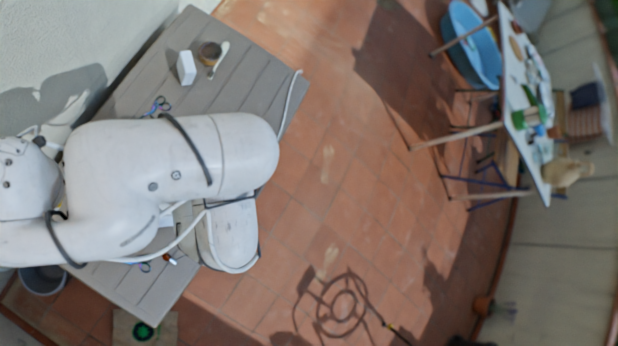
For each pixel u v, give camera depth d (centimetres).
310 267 134.0
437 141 114.6
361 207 136.5
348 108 140.6
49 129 72.0
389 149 139.2
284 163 137.8
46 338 129.0
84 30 54.4
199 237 32.9
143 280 78.0
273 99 82.4
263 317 132.1
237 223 30.1
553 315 69.1
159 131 22.4
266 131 22.3
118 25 65.7
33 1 36.2
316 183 137.2
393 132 140.1
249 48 83.6
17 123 56.2
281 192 136.7
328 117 140.0
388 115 140.9
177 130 22.4
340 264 134.1
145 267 78.3
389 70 143.4
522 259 110.6
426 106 142.2
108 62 76.6
